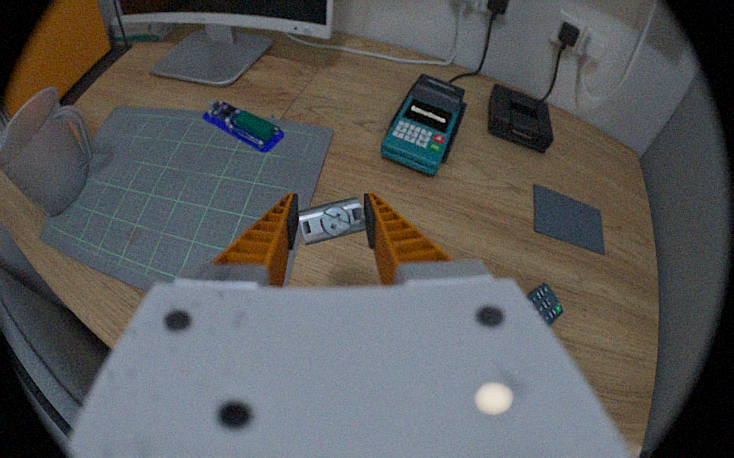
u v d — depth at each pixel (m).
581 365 0.343
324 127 0.505
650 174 0.530
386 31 0.639
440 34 0.601
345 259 0.403
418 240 0.120
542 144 0.504
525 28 0.513
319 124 0.512
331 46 0.622
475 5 0.512
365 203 0.169
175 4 0.491
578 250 0.431
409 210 0.444
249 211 0.424
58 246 0.366
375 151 0.491
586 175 0.511
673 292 0.371
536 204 0.461
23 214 0.386
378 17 0.617
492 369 0.053
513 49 0.561
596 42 0.434
